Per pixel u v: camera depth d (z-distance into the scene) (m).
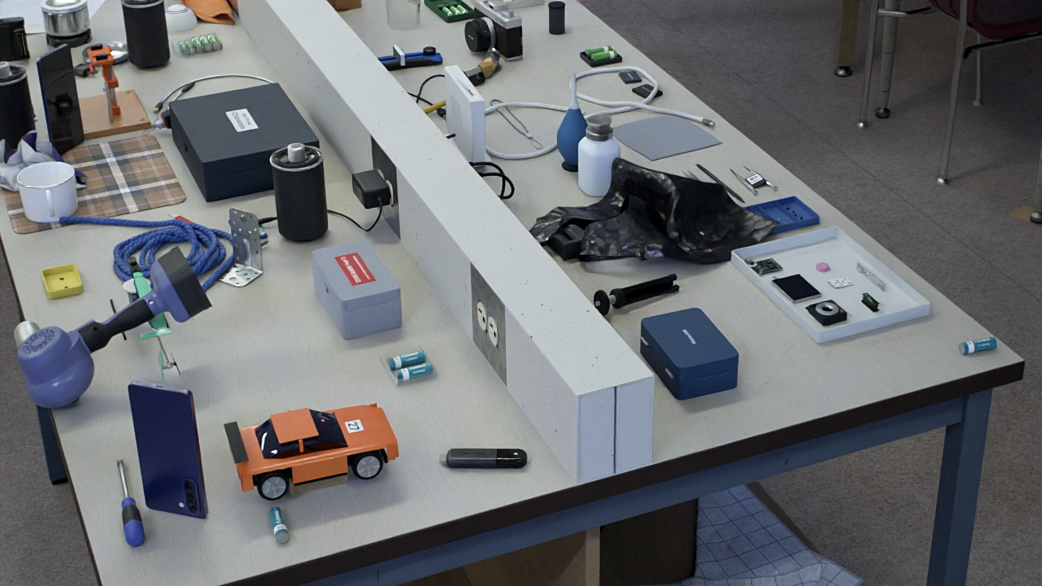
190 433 1.839
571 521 1.997
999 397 3.467
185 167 2.681
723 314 2.264
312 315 2.278
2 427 3.428
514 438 2.022
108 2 3.333
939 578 2.326
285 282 2.357
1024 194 4.255
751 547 2.670
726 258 2.391
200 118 2.680
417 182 2.346
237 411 2.081
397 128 2.503
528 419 2.056
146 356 2.194
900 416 2.147
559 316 2.028
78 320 2.276
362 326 2.221
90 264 2.410
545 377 1.967
